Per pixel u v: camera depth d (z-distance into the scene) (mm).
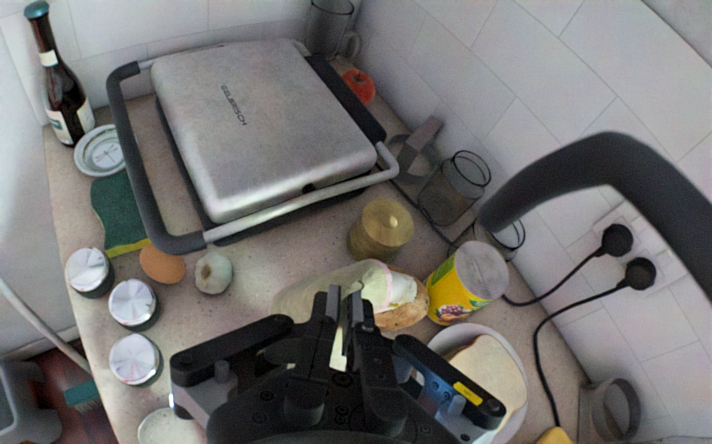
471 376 412
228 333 141
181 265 408
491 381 414
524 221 522
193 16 494
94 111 518
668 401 374
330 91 508
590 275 450
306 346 135
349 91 540
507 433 404
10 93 406
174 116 418
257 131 431
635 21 295
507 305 524
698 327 326
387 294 219
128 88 530
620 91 341
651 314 381
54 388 978
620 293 415
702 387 327
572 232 457
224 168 393
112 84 433
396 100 669
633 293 398
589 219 429
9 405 743
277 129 440
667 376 372
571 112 403
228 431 96
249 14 546
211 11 504
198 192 388
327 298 192
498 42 451
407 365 156
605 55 339
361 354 137
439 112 592
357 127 478
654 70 299
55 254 735
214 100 441
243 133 424
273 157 416
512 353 465
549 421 440
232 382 125
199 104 432
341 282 205
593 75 361
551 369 485
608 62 340
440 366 145
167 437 332
